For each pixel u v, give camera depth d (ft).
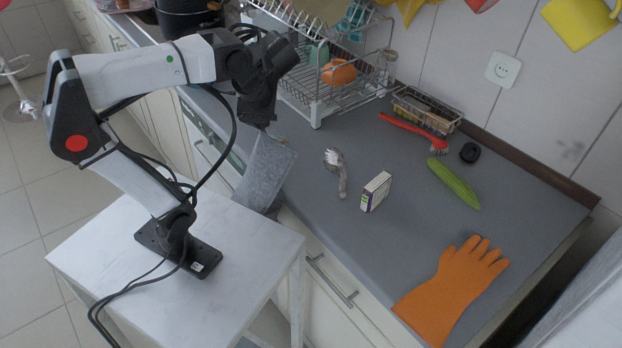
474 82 3.536
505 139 3.530
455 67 3.628
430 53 3.785
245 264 2.618
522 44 3.050
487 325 2.508
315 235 2.975
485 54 3.334
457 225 2.954
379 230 2.904
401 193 3.182
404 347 2.733
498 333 4.726
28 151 7.811
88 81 1.601
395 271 2.655
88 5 6.785
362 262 2.701
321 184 3.236
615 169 2.890
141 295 2.437
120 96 1.741
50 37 9.638
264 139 2.769
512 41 3.103
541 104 3.132
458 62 3.580
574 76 2.847
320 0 3.612
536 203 3.133
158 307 2.383
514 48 3.114
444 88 3.829
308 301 4.004
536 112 3.193
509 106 3.362
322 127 3.793
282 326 5.345
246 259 2.646
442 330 2.340
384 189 3.010
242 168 3.866
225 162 4.240
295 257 2.763
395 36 4.042
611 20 1.984
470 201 3.053
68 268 2.561
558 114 3.057
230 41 1.895
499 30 3.148
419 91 4.101
